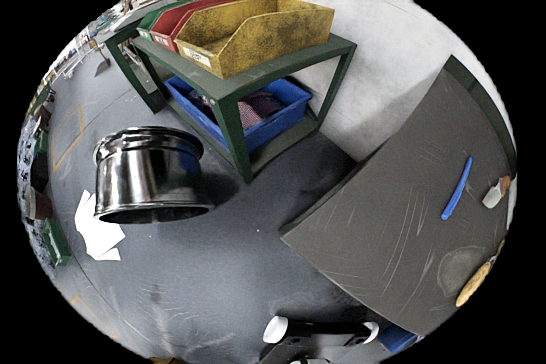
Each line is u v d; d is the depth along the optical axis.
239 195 0.987
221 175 1.020
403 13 0.201
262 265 0.870
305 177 1.020
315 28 0.339
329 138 1.090
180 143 0.678
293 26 0.302
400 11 0.200
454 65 0.224
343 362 0.520
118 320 0.622
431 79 0.353
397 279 0.131
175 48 0.389
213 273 0.849
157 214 0.902
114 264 0.818
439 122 0.194
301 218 0.756
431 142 0.181
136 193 0.494
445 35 0.149
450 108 0.208
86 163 1.042
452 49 0.180
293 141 0.954
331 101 0.770
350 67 0.581
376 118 0.696
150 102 1.052
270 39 0.314
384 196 0.159
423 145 0.179
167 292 0.789
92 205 0.932
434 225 0.148
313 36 0.369
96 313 0.581
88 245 0.835
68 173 1.013
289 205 0.972
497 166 0.175
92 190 0.975
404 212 0.154
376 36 0.374
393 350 0.295
